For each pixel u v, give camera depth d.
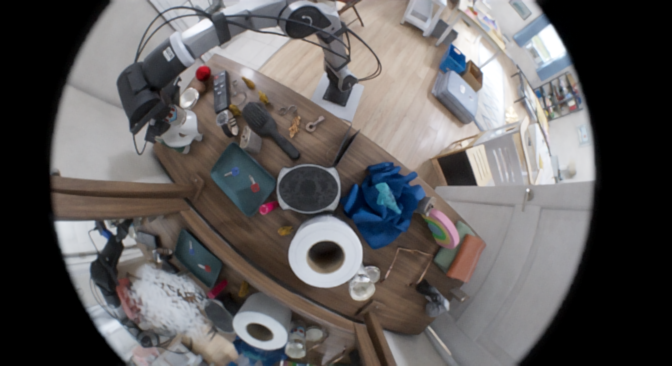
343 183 0.421
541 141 0.696
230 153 0.422
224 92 0.417
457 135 1.312
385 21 1.421
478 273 0.455
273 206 0.364
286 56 1.367
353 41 1.384
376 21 1.419
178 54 0.104
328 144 0.428
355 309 0.393
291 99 0.438
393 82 1.346
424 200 0.358
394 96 1.335
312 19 0.159
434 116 1.324
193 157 0.426
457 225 0.394
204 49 0.129
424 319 0.384
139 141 0.394
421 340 0.365
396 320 0.387
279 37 1.390
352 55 1.367
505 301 0.214
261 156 0.426
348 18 1.417
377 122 1.315
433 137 1.309
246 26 0.133
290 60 1.362
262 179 0.418
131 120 0.102
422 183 0.421
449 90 1.144
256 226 0.413
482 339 0.177
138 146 0.370
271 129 0.413
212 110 0.437
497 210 0.534
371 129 1.311
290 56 1.366
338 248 0.393
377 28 1.407
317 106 0.436
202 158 0.426
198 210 0.417
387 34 1.402
